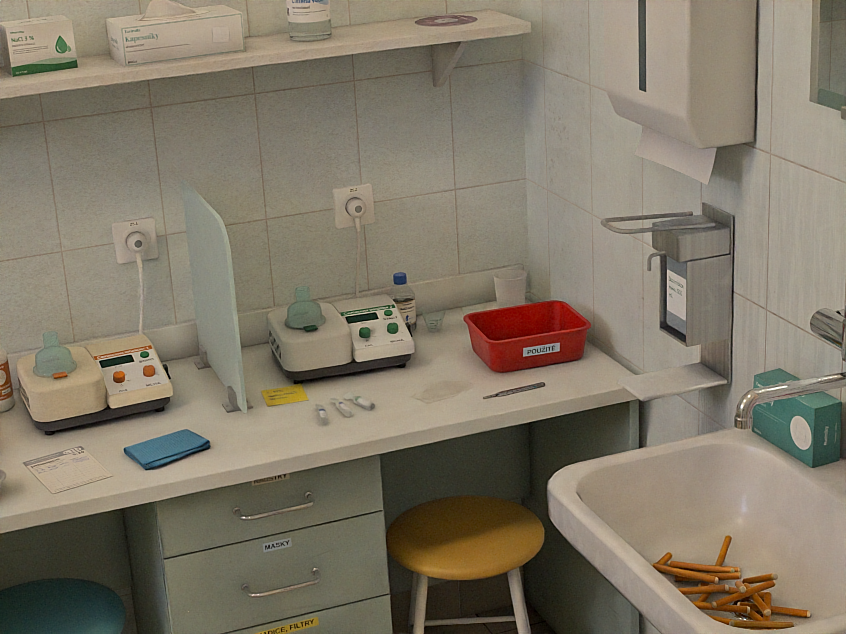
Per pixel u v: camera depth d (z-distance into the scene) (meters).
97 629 2.601
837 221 2.135
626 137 2.695
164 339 2.951
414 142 3.032
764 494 2.253
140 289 2.894
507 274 3.106
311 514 2.627
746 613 2.073
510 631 3.366
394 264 3.099
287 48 2.697
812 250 2.206
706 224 2.387
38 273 2.838
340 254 3.049
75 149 2.791
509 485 3.295
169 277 2.934
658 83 2.298
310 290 3.050
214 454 2.553
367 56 2.940
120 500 2.442
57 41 2.608
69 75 2.572
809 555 2.143
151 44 2.620
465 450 3.226
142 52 2.617
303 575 2.659
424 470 3.205
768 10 2.204
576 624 3.207
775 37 2.200
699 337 2.441
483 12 2.956
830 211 2.147
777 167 2.255
